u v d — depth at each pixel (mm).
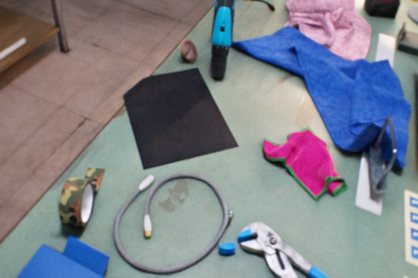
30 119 1933
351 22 1189
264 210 700
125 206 671
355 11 1291
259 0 1231
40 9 2710
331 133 858
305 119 890
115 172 731
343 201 731
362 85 955
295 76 1010
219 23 920
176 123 840
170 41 2566
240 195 719
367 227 694
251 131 846
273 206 708
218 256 628
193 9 2914
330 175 726
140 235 642
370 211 720
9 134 1849
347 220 701
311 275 608
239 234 640
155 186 706
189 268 609
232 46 1087
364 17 1290
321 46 1099
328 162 747
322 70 988
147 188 711
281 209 705
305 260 622
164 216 672
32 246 611
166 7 2898
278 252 630
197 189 720
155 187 705
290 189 740
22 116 1943
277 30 1175
